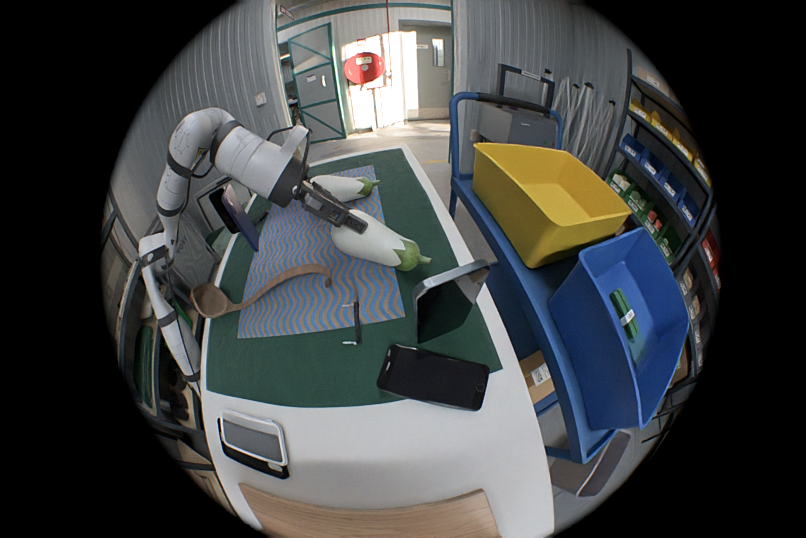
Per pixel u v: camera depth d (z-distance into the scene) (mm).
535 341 772
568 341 267
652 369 140
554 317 308
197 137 108
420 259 319
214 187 1254
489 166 426
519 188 343
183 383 494
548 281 365
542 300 341
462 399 208
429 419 206
